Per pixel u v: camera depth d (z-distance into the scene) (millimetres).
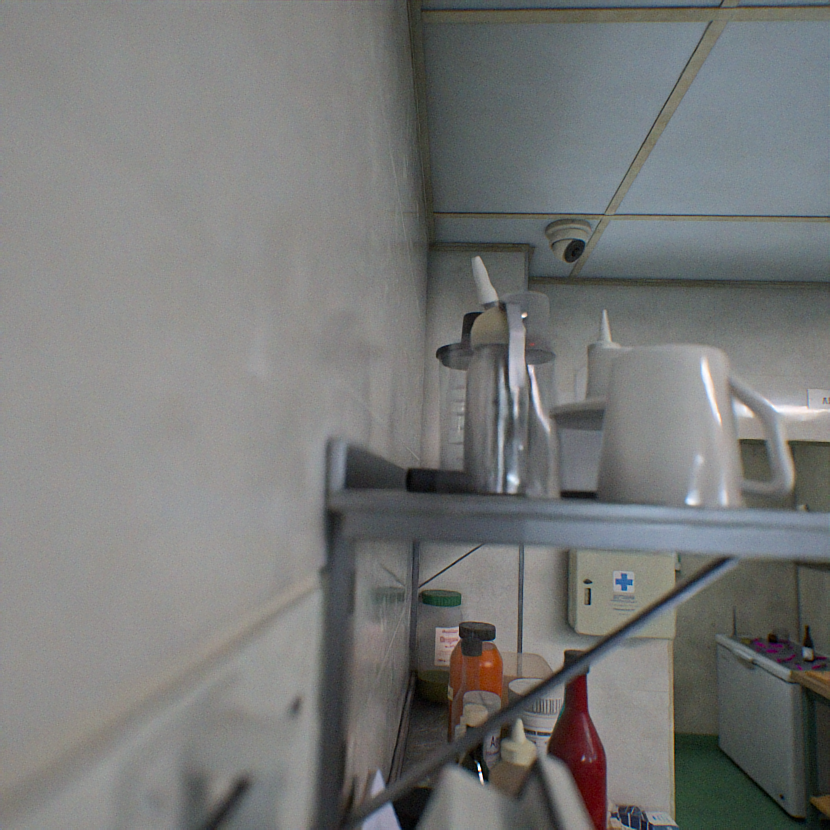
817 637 4356
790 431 1773
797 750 3540
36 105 114
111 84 138
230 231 213
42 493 119
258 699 250
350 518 383
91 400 134
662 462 439
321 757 394
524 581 1764
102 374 138
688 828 3400
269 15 247
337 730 395
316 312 348
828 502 4281
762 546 365
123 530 149
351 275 460
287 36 273
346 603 406
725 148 1147
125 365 148
